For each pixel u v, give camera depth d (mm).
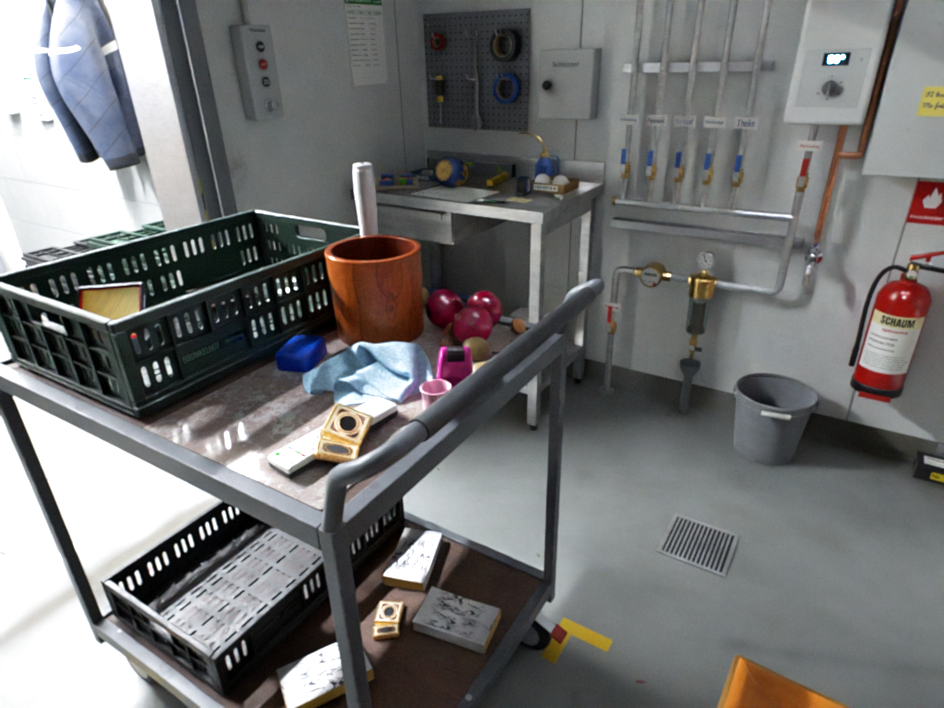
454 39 2560
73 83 2542
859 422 2322
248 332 1122
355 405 1008
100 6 2593
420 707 1253
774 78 2042
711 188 2275
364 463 658
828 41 1848
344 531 751
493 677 1314
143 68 1838
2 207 3835
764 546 1914
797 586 1774
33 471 1262
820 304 2233
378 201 2427
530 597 1493
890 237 2044
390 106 2613
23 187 3613
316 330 1260
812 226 2150
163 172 1986
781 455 2247
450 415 736
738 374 2494
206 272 1458
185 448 901
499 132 2638
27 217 3735
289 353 1107
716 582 1791
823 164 2063
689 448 2379
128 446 946
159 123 1900
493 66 2515
